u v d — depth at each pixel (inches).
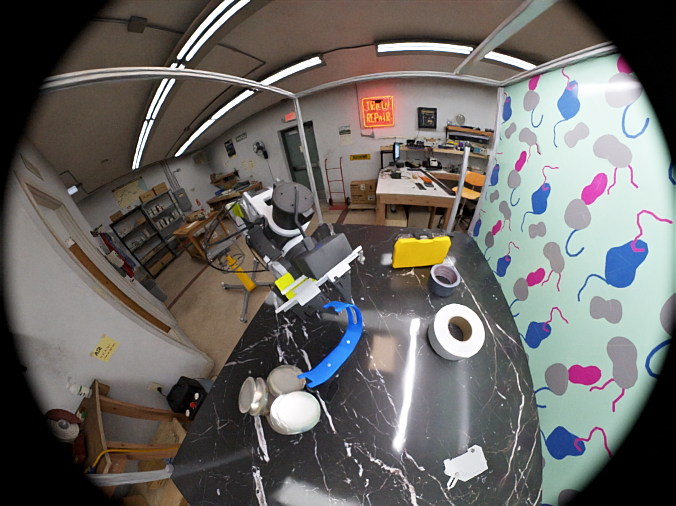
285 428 6.85
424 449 5.14
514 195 12.65
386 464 4.81
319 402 9.93
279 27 17.74
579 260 3.94
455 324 13.65
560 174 5.10
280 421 7.15
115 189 47.15
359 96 79.02
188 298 66.34
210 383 26.78
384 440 6.56
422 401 8.59
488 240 19.62
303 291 9.51
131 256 70.43
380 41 29.38
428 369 10.81
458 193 21.16
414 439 6.08
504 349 9.28
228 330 50.51
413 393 9.39
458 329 13.08
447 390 8.66
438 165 87.64
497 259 16.85
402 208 68.14
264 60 33.46
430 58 36.34
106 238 26.97
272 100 81.39
